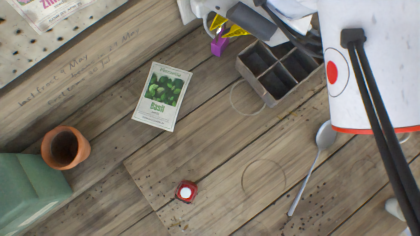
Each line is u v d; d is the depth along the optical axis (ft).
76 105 1.573
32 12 0.878
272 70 1.611
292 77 1.471
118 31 1.247
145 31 1.395
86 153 1.471
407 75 0.512
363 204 1.520
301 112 1.614
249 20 1.017
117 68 1.531
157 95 1.623
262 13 1.000
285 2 0.797
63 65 1.187
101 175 1.552
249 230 1.488
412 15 0.502
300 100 1.628
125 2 1.173
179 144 1.580
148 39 1.482
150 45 1.552
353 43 0.529
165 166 1.556
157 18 1.363
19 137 1.437
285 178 1.542
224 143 1.581
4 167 1.128
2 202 1.098
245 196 1.524
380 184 1.530
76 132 1.381
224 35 1.466
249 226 1.492
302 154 1.567
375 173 1.543
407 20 0.503
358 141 1.580
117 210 1.602
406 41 0.506
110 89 1.644
